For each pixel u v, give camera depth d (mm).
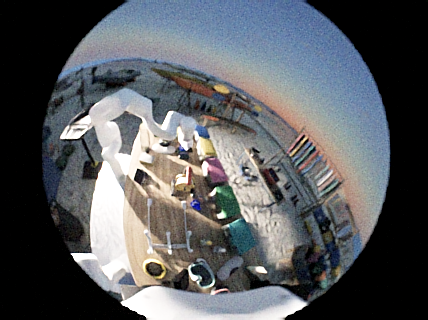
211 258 340
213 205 593
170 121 391
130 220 305
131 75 2896
